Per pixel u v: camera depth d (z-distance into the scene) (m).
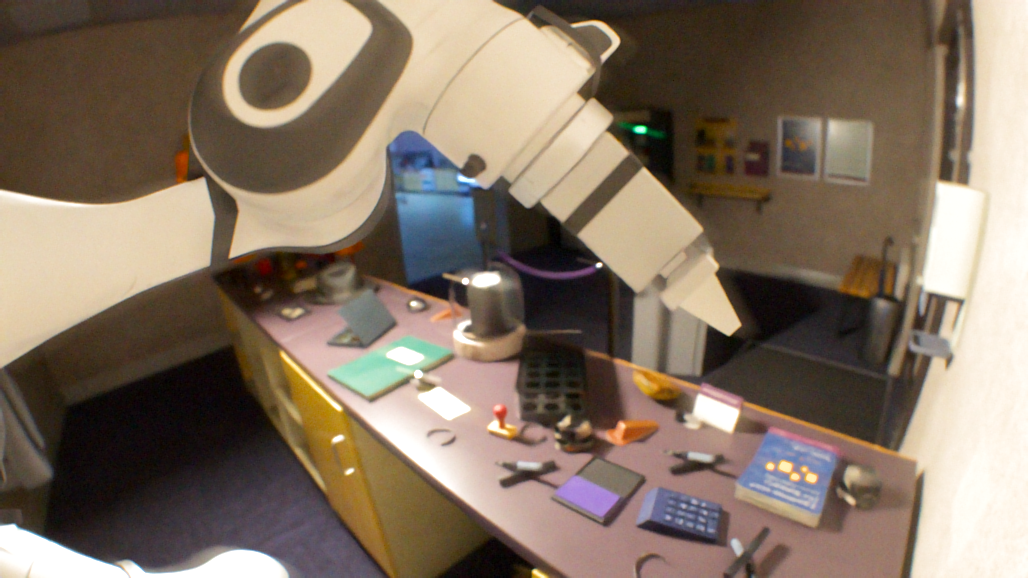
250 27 0.154
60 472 2.042
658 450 0.858
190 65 2.985
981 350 0.508
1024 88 0.350
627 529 0.680
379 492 1.303
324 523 1.839
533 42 0.201
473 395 1.110
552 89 0.200
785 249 4.409
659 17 4.488
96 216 0.219
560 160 0.216
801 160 3.971
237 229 0.268
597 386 1.106
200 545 1.667
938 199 0.669
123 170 2.847
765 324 3.449
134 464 2.183
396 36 0.176
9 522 0.211
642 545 0.646
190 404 2.847
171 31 2.778
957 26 1.226
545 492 0.780
